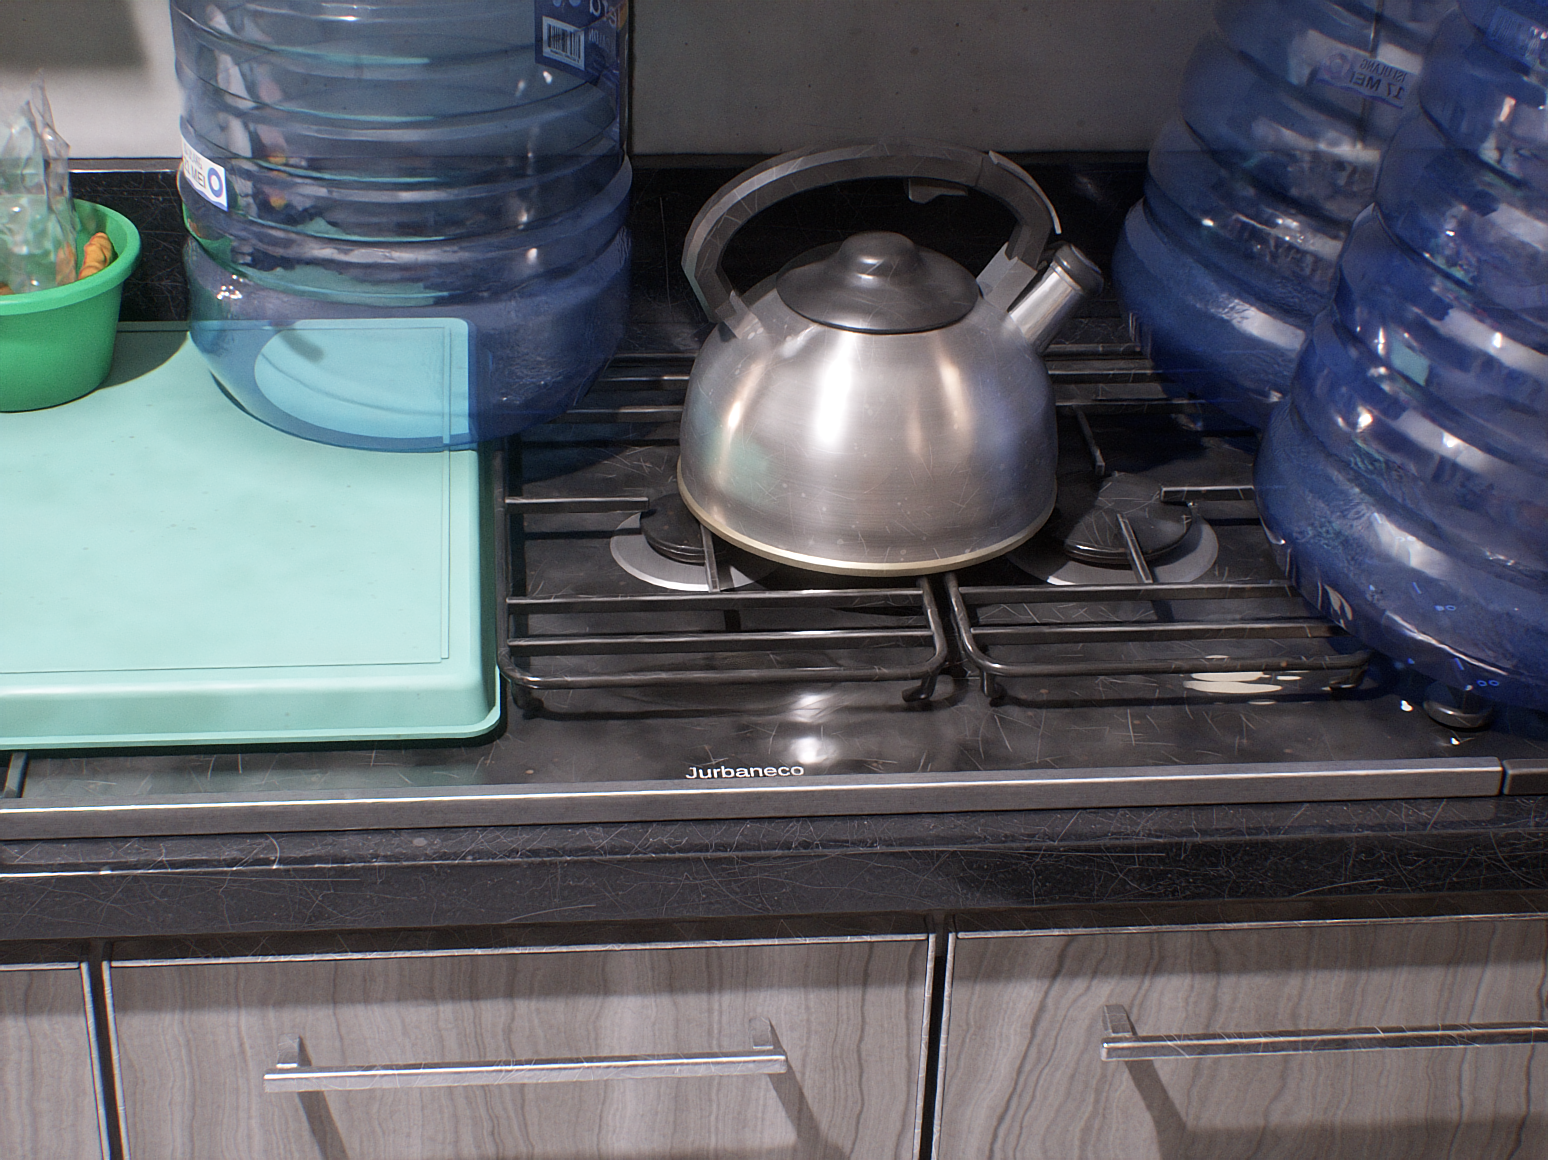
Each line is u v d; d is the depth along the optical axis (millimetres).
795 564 1587
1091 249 1949
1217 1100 1567
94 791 1444
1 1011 1458
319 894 1414
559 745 1493
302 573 1561
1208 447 1803
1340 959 1524
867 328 1564
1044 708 1537
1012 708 1537
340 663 1482
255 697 1466
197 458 1670
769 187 1556
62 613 1518
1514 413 1871
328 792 1427
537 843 1428
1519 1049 1569
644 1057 1475
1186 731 1522
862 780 1451
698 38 1869
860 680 1504
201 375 1762
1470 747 1518
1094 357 1904
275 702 1468
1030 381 1605
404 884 1416
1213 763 1497
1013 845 1440
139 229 1877
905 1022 1518
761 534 1592
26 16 1819
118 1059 1481
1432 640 1593
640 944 1475
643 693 1537
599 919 1438
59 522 1601
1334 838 1456
